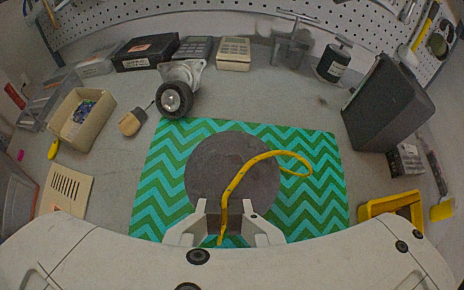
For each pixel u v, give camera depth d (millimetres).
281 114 260
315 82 321
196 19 374
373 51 309
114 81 308
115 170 196
